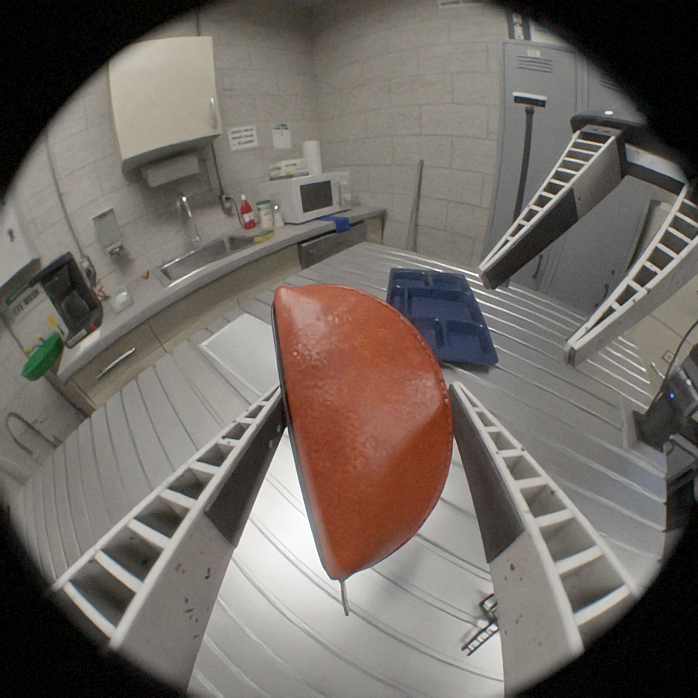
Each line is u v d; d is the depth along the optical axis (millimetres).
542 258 712
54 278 413
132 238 883
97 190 600
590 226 509
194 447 323
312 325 84
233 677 87
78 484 236
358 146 1320
